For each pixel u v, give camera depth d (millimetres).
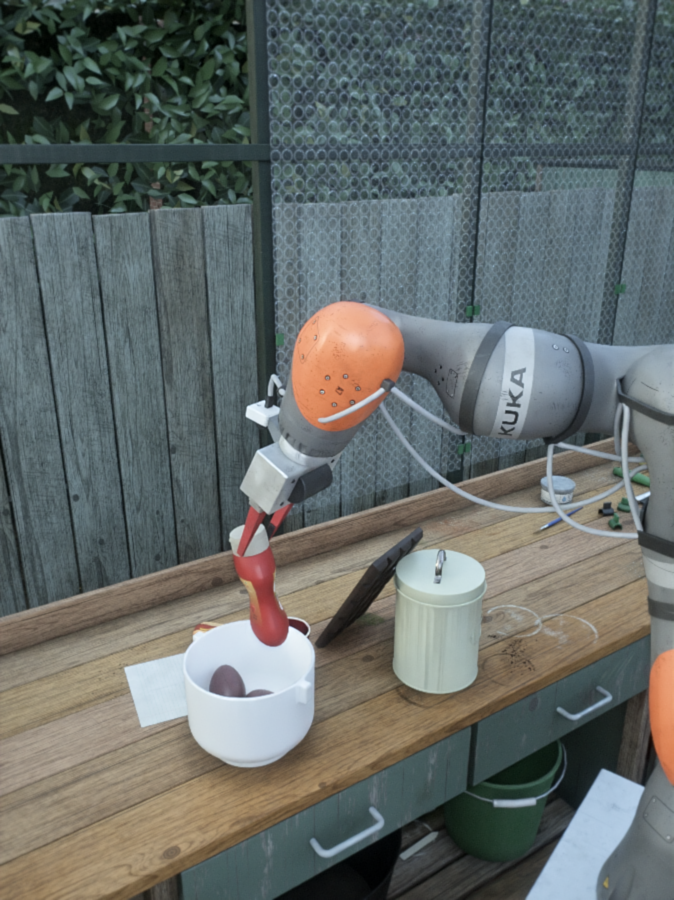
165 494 2330
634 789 1378
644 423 895
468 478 3040
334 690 1374
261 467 1010
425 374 1012
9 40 3195
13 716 1310
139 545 2334
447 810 1858
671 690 953
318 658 1458
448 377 942
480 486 2055
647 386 888
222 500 2446
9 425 2017
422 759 1293
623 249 2188
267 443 1732
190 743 1253
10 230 1878
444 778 1344
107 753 1236
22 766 1206
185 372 2244
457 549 1844
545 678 1417
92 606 1535
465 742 1346
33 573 2177
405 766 1273
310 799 1165
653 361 907
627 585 1699
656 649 983
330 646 1492
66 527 2189
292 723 1170
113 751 1241
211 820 1112
